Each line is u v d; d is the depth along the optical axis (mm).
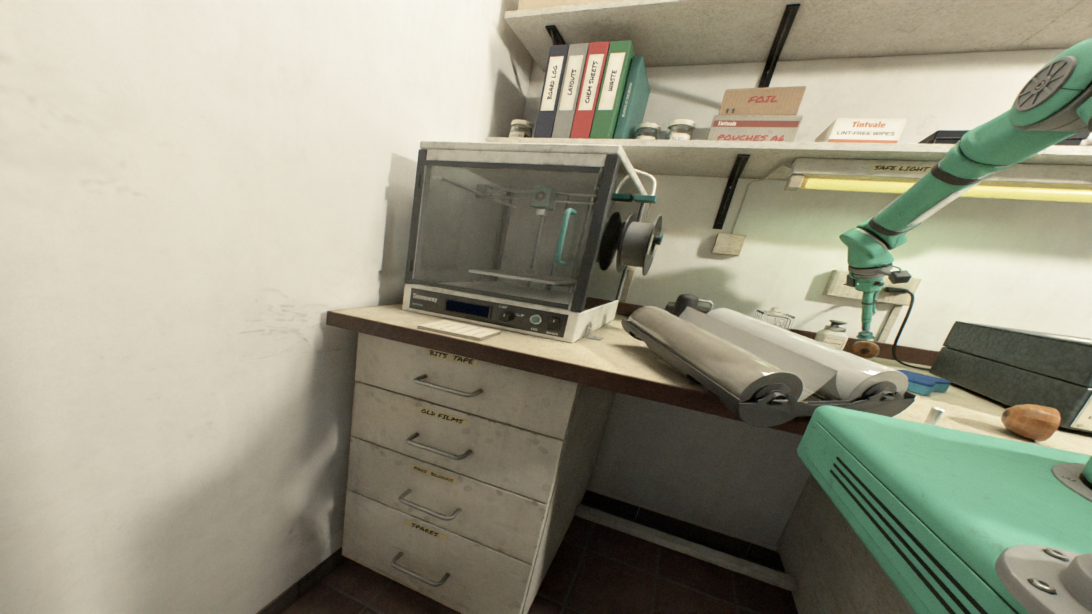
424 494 753
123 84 395
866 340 932
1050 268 805
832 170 745
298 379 690
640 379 503
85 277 410
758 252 990
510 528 692
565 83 855
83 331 421
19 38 332
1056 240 794
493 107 989
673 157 864
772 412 400
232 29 462
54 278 390
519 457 656
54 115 361
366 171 694
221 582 667
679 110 992
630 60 829
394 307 798
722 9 748
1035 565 153
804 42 818
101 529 488
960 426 468
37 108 351
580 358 568
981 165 496
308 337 684
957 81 801
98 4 365
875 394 426
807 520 977
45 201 371
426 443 726
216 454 594
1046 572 150
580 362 546
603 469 1269
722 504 1149
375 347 725
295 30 524
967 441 303
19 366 386
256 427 643
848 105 870
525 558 693
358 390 763
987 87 787
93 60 372
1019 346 588
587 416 772
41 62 346
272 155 543
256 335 597
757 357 432
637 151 853
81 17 359
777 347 485
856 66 853
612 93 825
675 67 977
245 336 582
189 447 555
